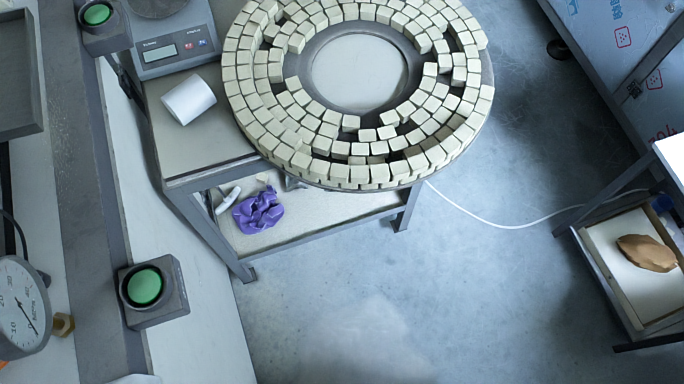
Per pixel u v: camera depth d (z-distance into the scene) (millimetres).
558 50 2103
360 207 1503
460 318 1671
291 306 1685
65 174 673
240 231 1470
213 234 1179
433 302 1693
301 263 1747
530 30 2190
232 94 902
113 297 604
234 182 1535
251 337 1642
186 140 930
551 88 2061
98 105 774
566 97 2043
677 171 1136
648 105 1649
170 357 715
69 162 680
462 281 1723
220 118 951
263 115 884
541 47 2151
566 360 1614
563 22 1943
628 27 1626
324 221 1484
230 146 925
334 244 1777
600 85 1852
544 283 1721
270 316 1671
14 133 502
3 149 671
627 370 1601
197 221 1082
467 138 867
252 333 1647
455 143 862
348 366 1606
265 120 880
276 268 1739
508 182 1881
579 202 1848
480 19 2214
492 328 1657
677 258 1597
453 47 1010
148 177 923
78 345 580
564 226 1696
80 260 623
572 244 1780
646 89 1636
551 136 1965
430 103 925
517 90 2056
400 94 961
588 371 1600
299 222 1482
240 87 909
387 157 900
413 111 918
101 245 631
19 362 571
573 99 2039
